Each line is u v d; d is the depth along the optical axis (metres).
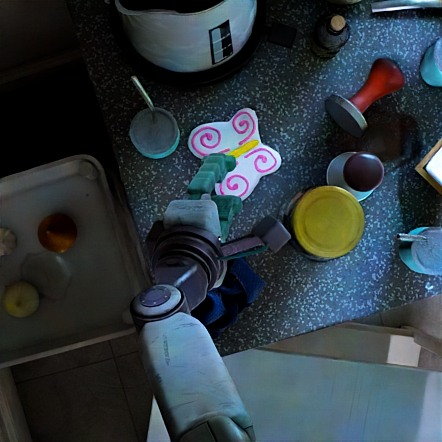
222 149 0.914
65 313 1.324
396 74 0.848
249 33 0.867
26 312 1.296
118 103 0.945
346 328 1.640
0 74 1.749
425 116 0.885
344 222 0.774
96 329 1.300
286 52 0.910
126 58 0.935
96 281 1.314
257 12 0.898
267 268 0.922
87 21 0.948
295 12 0.906
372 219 0.899
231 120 0.916
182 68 0.881
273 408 1.055
